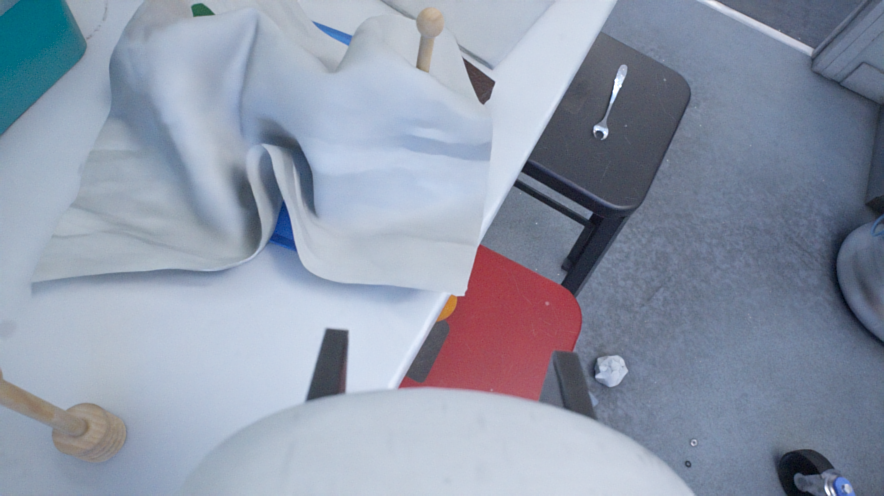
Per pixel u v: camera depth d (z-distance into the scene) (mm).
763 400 1328
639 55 820
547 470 61
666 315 1386
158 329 277
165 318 280
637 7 1883
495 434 64
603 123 746
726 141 1678
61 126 317
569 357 101
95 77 335
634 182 714
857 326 1463
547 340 601
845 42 1771
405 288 308
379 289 305
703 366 1341
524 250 1401
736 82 1800
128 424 257
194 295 287
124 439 252
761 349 1387
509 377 576
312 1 390
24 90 308
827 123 1785
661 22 1870
